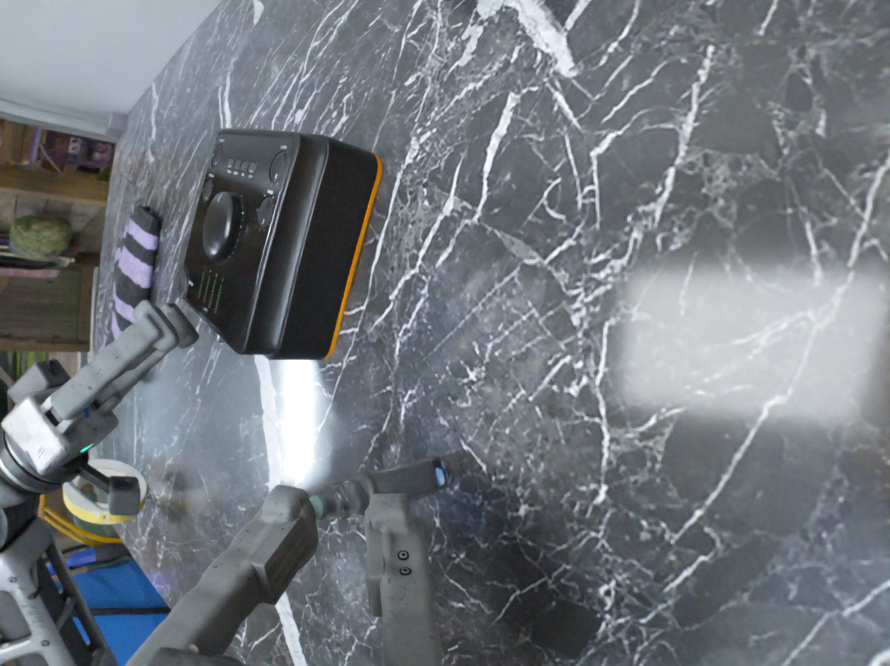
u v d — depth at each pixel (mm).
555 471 206
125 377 322
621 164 189
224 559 151
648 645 172
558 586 201
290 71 368
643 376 182
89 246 4077
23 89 657
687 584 165
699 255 168
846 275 133
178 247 517
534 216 216
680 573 167
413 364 263
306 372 329
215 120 470
